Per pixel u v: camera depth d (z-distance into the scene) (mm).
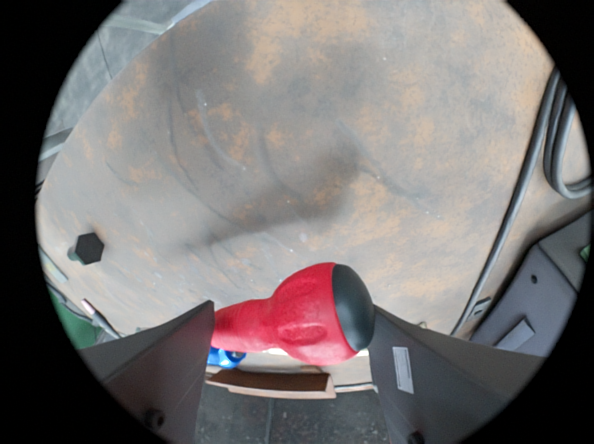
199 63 68
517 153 85
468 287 159
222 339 69
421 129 84
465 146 87
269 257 132
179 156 92
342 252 128
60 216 122
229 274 145
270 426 382
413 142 88
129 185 102
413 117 81
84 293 239
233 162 95
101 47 553
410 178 98
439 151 89
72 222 125
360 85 75
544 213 109
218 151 91
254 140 89
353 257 130
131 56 628
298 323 53
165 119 81
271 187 102
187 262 140
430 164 93
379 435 323
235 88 76
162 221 117
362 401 424
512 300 133
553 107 58
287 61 70
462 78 69
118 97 71
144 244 132
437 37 60
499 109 73
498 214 110
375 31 62
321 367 301
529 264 112
